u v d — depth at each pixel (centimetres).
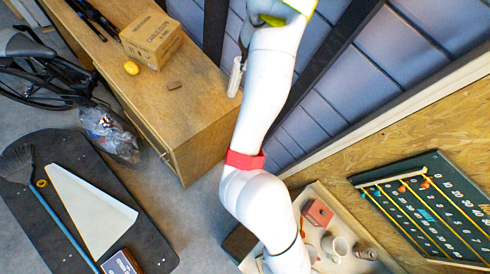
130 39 79.4
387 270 93.1
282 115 86.1
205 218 163.9
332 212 89.1
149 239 122.5
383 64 56.1
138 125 119.4
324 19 61.1
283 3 25.9
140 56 85.6
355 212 89.3
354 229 94.4
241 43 44.0
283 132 109.8
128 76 86.3
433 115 46.3
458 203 52.5
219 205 170.5
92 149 134.2
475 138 43.2
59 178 123.1
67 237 113.6
